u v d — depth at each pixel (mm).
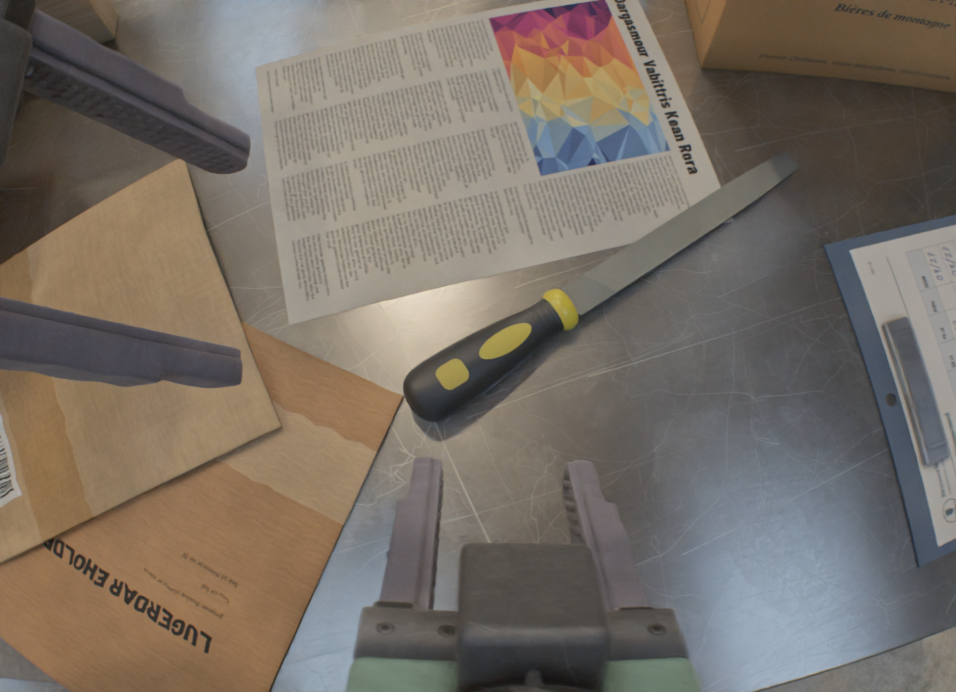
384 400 434
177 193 471
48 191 488
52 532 411
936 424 409
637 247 444
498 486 422
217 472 424
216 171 234
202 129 210
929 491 404
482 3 512
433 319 449
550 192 468
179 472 419
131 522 417
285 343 445
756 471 418
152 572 409
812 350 435
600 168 472
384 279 457
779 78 489
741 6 419
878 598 392
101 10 495
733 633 393
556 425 430
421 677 151
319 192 475
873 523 405
